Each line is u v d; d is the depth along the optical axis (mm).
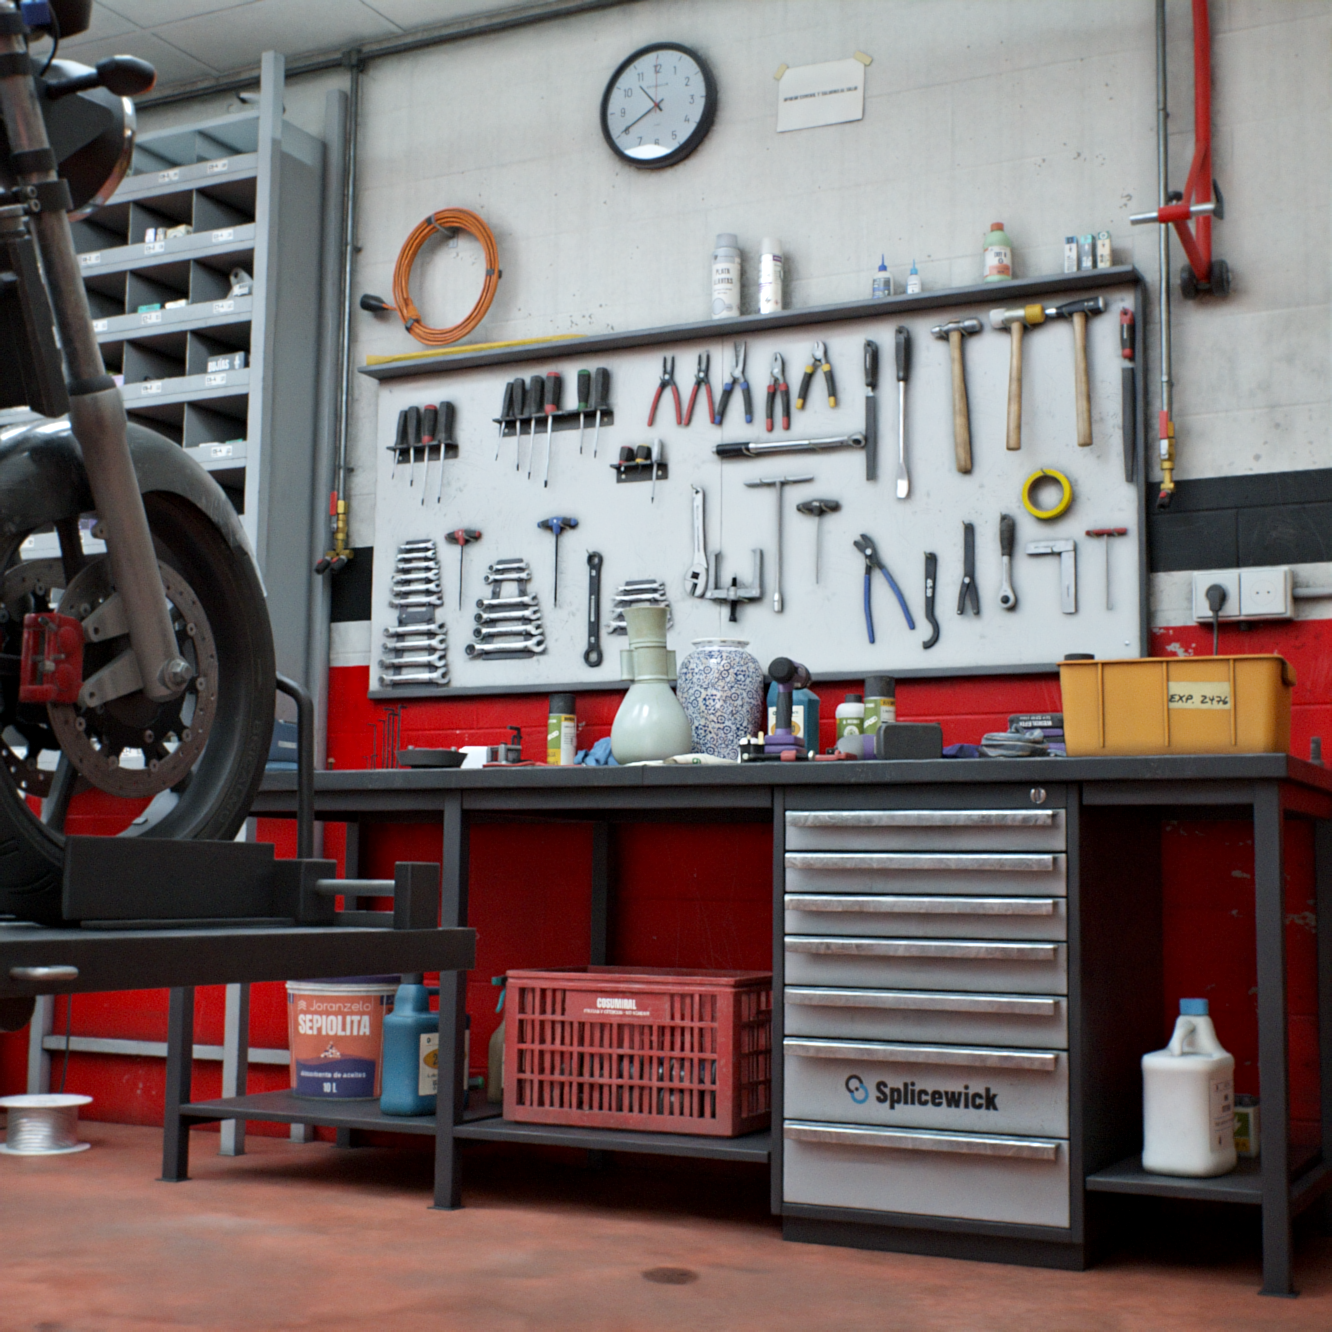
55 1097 4631
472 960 2428
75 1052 5129
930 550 4165
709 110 4517
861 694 4225
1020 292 4106
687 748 4027
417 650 4742
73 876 2128
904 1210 3372
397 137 4965
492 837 4614
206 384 4776
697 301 4515
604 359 4587
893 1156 3391
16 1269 3158
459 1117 3822
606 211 4655
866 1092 3425
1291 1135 3727
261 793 4105
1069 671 3369
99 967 1850
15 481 2142
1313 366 3862
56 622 2144
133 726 2294
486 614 4662
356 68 4991
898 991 3419
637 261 4600
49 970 1742
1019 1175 3287
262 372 4695
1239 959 3805
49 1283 3053
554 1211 3781
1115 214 4080
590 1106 3822
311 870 2432
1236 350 3935
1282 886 3154
